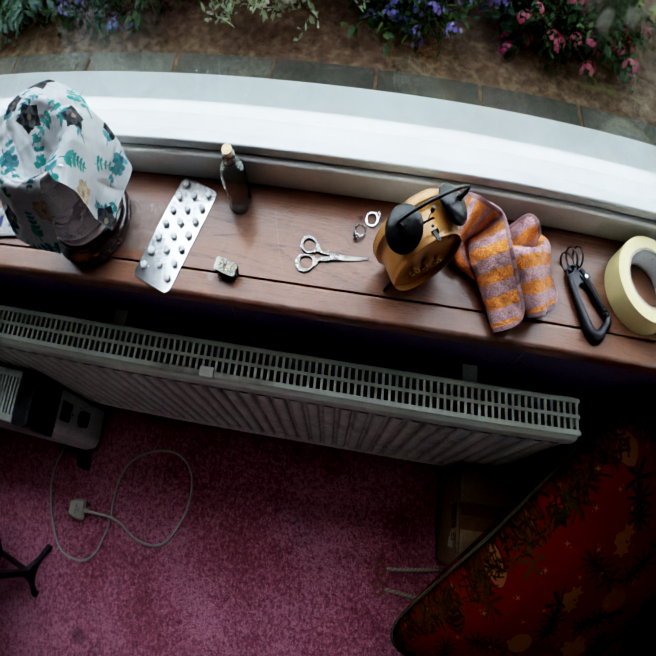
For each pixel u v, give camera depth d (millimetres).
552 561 755
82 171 496
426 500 1197
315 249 611
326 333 740
